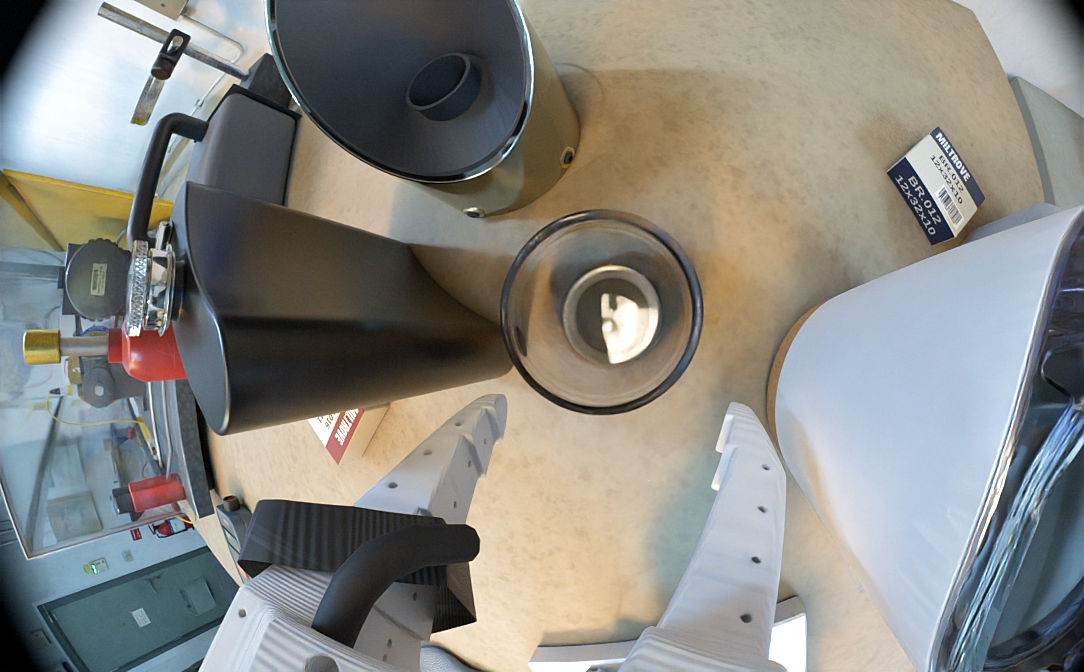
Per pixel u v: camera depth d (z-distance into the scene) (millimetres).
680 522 136
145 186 104
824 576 113
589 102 144
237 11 137
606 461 145
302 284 77
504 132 109
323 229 112
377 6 75
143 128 226
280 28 59
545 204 151
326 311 71
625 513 143
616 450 144
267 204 88
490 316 159
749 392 128
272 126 185
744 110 124
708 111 129
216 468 281
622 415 143
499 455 159
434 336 101
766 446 60
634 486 142
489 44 95
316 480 203
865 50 95
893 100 95
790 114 117
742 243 128
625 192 141
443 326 110
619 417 144
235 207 73
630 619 142
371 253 133
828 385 62
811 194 117
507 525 159
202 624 1439
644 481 141
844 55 101
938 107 83
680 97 132
